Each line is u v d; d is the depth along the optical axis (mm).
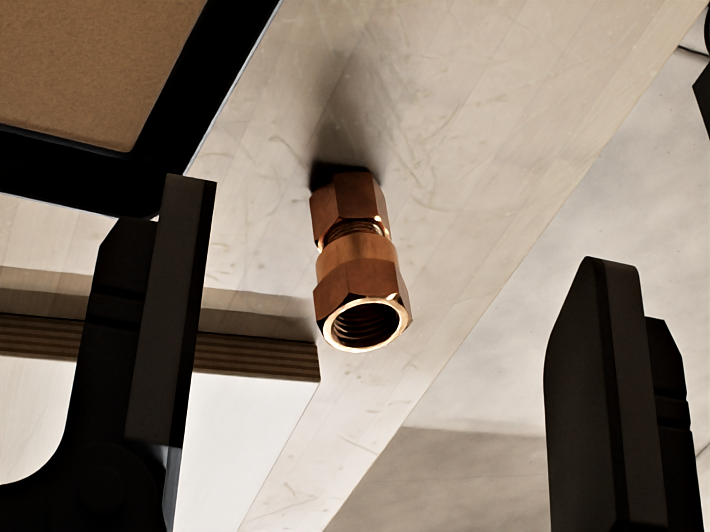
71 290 416
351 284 366
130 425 131
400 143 384
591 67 369
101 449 128
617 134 1959
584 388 156
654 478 142
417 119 377
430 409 2565
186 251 146
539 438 2744
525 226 428
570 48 361
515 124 385
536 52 361
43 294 415
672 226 2183
